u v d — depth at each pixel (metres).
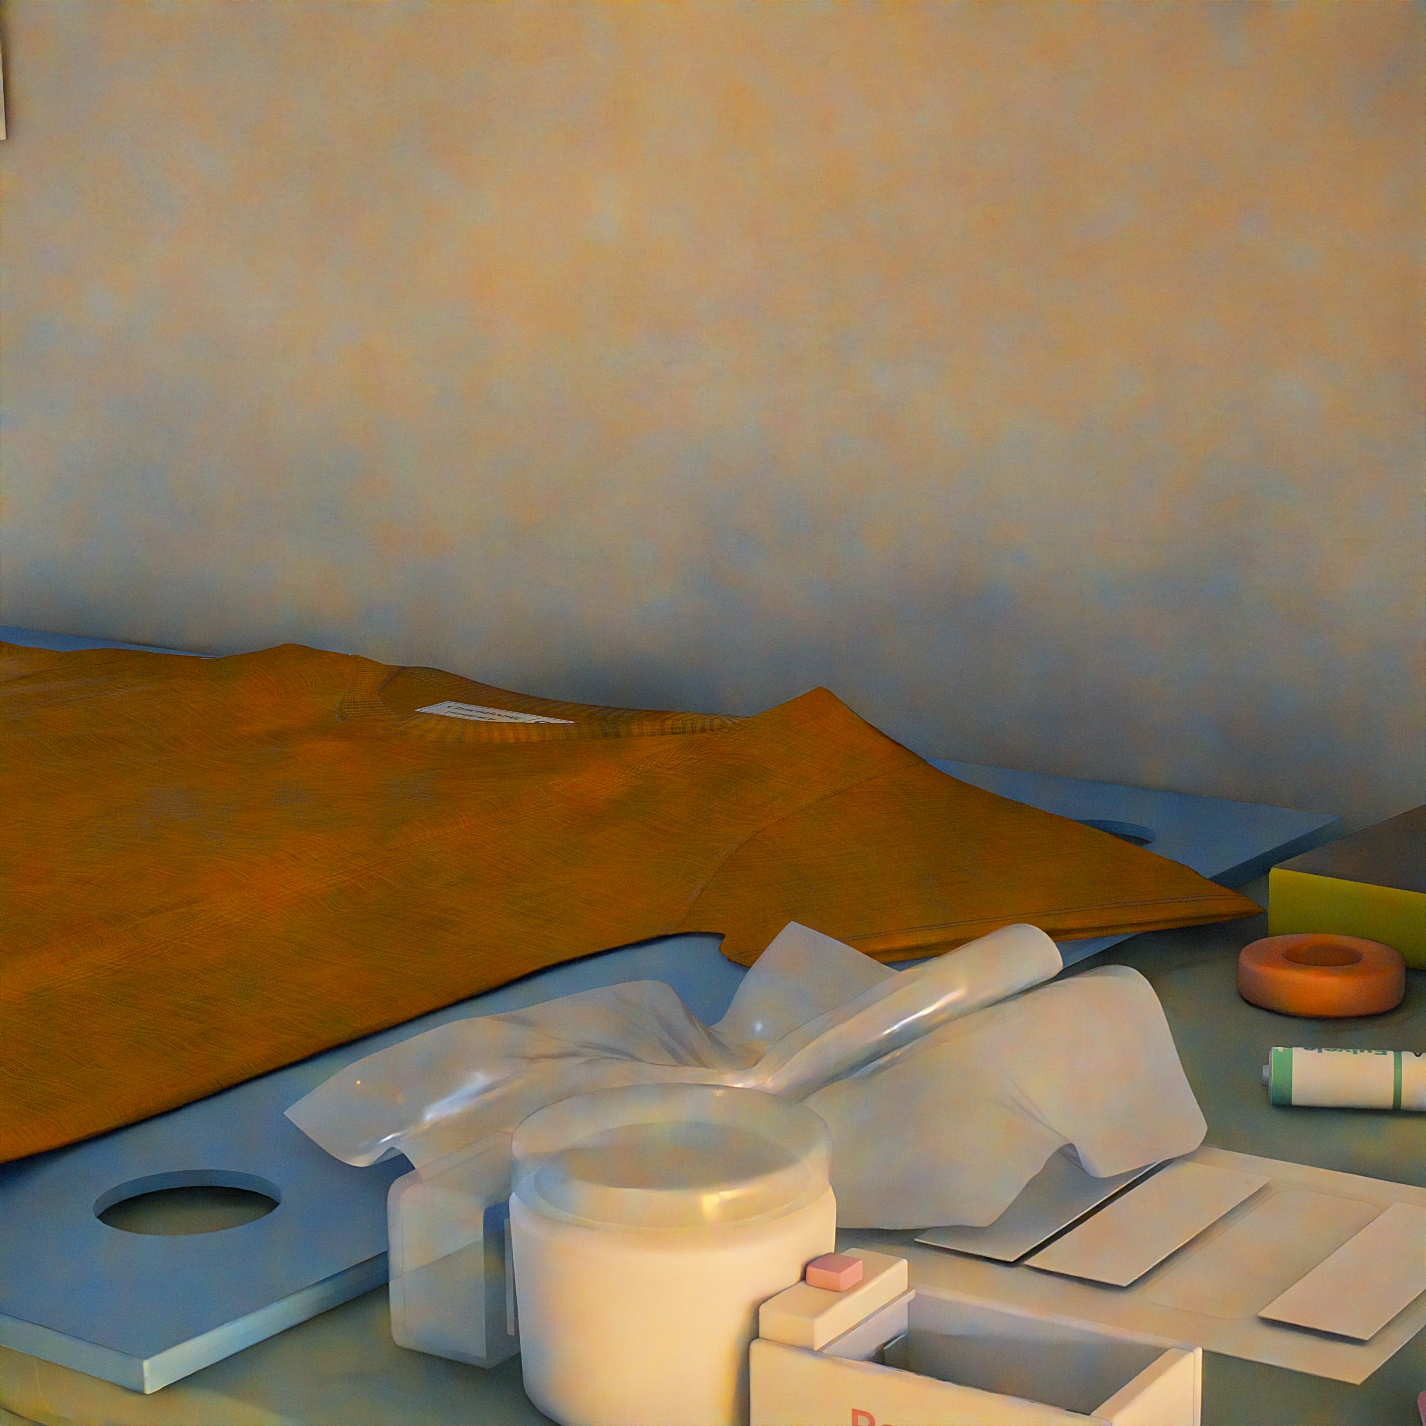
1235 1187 0.732
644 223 1.227
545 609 1.290
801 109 1.175
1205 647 1.114
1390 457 1.061
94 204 1.403
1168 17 1.081
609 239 1.238
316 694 1.251
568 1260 0.601
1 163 1.434
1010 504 1.151
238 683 1.254
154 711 1.201
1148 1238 0.702
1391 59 1.037
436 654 1.329
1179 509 1.111
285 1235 0.696
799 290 1.190
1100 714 1.144
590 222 1.242
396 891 0.959
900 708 1.195
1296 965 0.870
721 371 1.217
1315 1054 0.788
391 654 1.345
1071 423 1.131
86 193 1.405
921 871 0.977
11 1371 0.664
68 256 1.419
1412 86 1.034
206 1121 0.770
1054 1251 0.695
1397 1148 0.764
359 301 1.321
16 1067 0.796
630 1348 0.600
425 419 1.310
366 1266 0.682
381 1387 0.636
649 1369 0.600
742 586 1.229
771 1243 0.601
